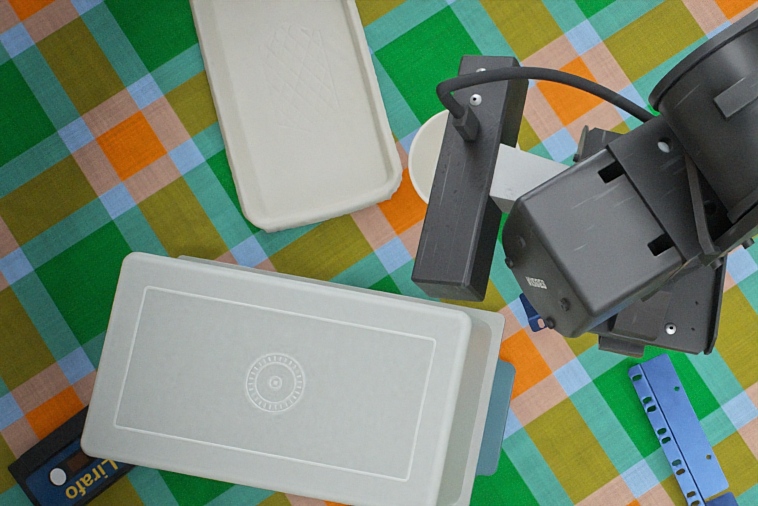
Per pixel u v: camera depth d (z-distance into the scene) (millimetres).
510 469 915
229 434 781
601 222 470
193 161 944
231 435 781
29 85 952
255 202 930
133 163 944
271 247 936
